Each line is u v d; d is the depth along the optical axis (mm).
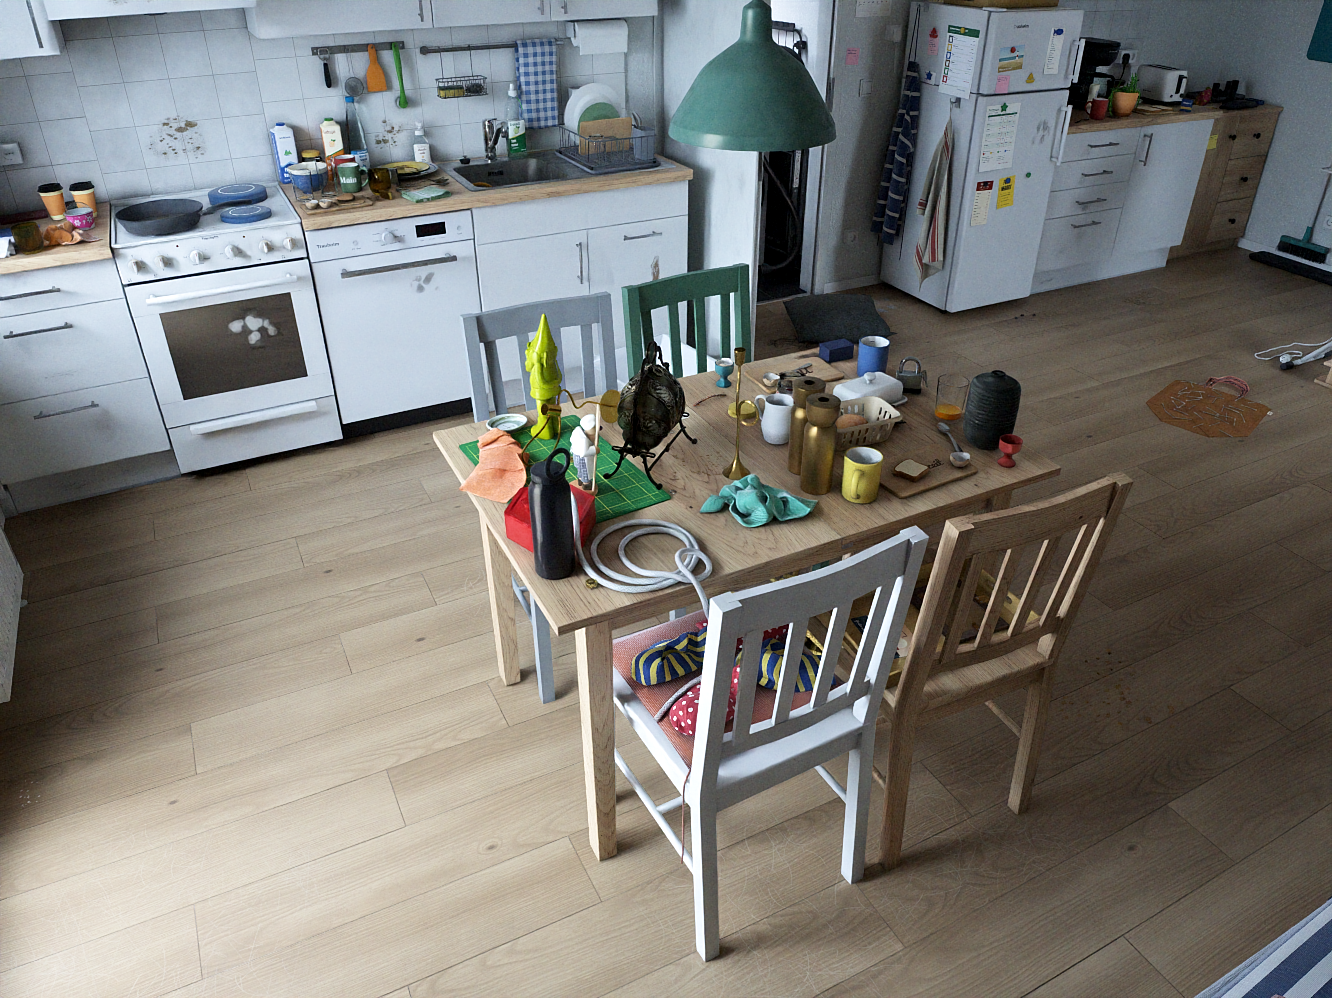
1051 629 1949
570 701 2537
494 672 2632
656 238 3883
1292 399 4097
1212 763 2342
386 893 2036
